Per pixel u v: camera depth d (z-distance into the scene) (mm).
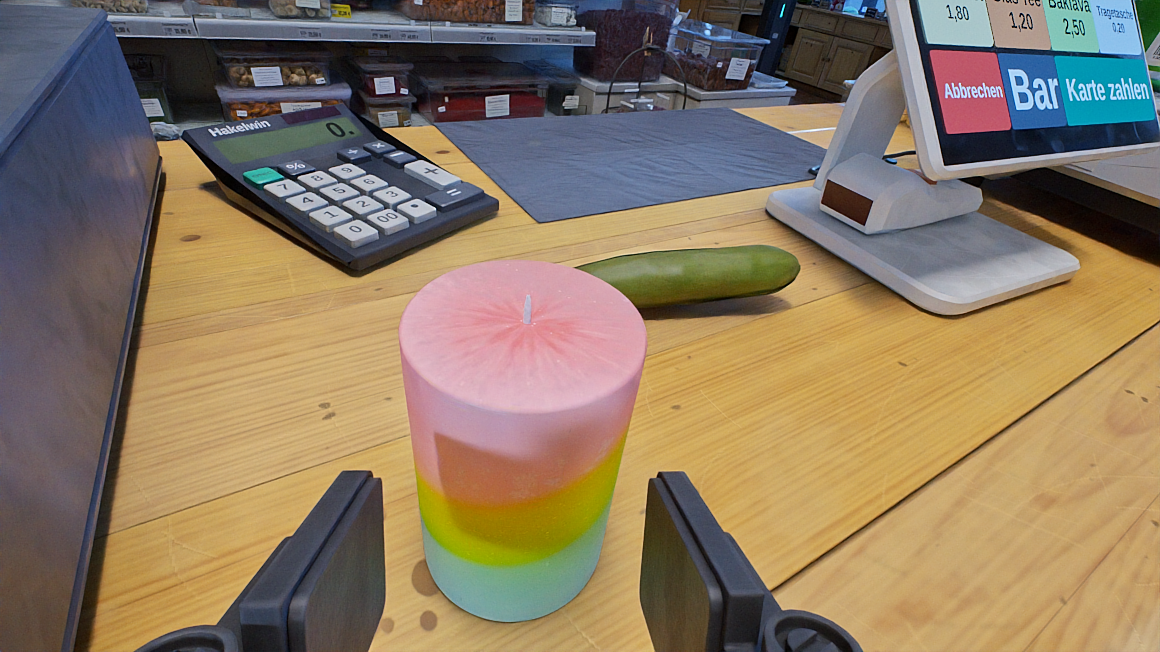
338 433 228
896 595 198
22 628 128
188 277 305
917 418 278
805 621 70
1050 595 205
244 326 277
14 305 158
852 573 203
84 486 172
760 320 336
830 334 333
